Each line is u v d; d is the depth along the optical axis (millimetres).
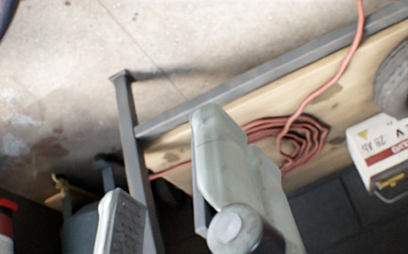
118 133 1034
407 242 990
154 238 634
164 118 737
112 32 742
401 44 651
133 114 791
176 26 774
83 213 997
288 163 943
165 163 827
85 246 948
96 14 694
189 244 1275
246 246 84
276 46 903
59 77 802
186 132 746
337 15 860
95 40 746
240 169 107
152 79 890
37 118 892
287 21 840
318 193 1171
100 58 791
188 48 836
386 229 1034
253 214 88
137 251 149
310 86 723
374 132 886
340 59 674
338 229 1096
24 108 850
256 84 705
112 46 773
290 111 781
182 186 946
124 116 782
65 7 660
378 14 641
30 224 1160
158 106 981
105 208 152
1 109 829
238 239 85
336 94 772
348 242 1066
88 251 939
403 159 828
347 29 655
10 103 822
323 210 1141
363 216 1080
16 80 770
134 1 694
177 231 1317
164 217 1361
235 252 84
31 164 1047
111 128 1007
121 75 840
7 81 765
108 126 996
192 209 1330
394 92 679
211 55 874
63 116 913
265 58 930
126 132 760
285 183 1115
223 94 706
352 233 1077
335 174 1178
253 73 697
